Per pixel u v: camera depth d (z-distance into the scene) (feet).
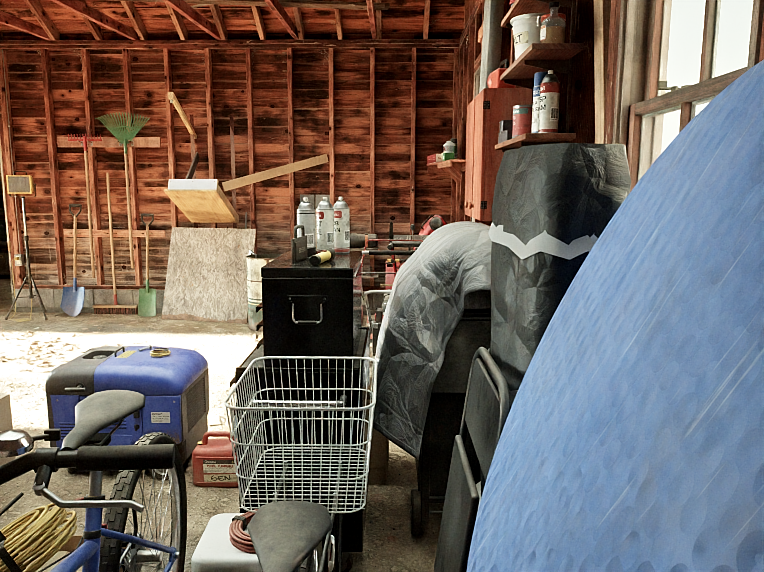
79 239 21.464
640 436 1.898
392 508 8.586
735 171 2.140
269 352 6.604
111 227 20.884
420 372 7.329
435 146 20.696
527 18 7.359
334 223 7.774
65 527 5.391
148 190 21.151
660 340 2.082
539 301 4.286
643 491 1.729
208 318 20.193
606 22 6.446
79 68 20.589
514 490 2.827
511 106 9.318
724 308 1.772
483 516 3.107
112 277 21.653
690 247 2.205
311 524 3.617
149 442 5.395
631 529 1.695
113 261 21.058
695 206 2.339
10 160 20.817
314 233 7.297
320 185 20.993
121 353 9.919
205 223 21.275
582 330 2.973
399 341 7.471
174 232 20.935
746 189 1.993
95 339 17.874
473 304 7.434
